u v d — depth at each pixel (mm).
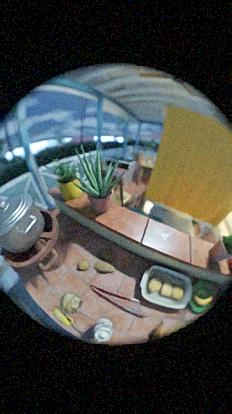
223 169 483
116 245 566
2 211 180
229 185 505
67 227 637
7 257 199
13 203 217
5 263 740
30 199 267
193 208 863
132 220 486
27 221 224
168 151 701
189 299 251
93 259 485
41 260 253
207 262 286
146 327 202
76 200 584
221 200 617
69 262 451
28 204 245
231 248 199
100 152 2506
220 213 682
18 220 192
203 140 473
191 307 225
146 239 401
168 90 993
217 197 633
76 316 236
